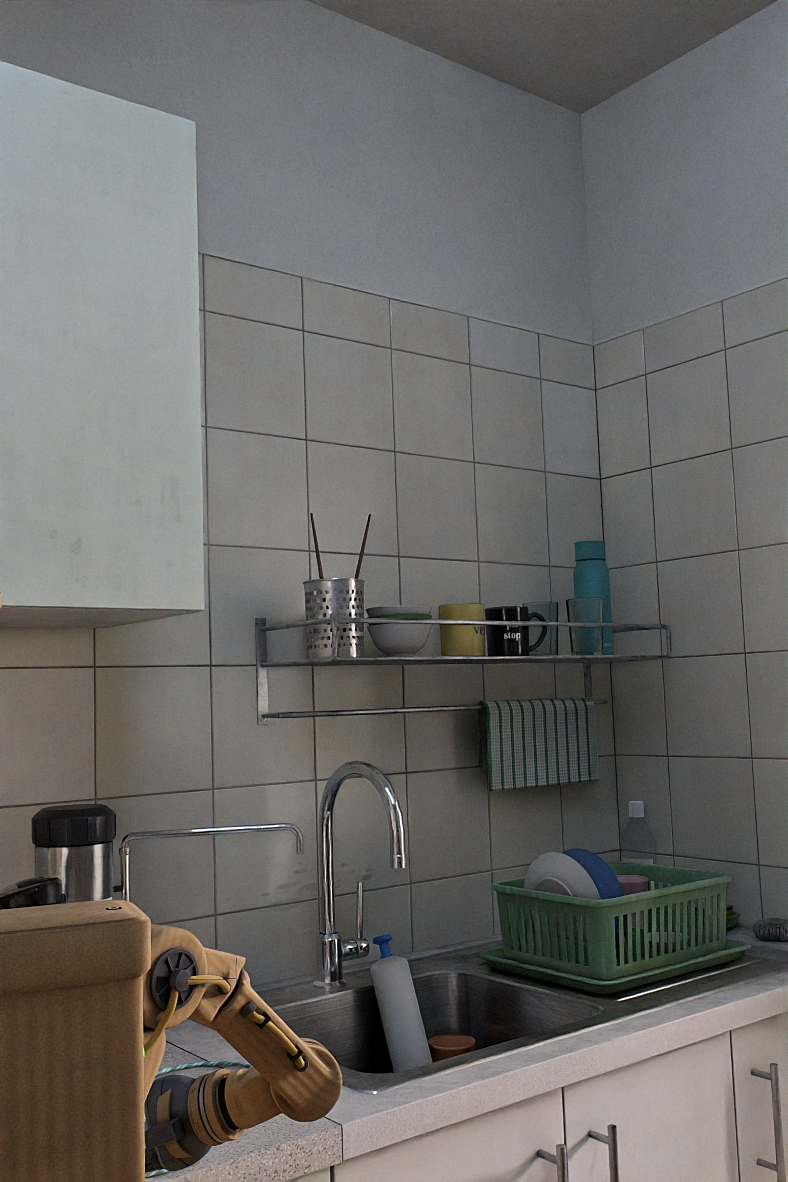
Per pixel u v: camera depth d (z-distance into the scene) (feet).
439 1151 4.345
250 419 6.399
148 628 5.891
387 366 7.050
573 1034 4.973
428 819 6.891
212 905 5.956
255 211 6.562
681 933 6.381
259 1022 3.006
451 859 6.969
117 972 1.890
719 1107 5.367
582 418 8.106
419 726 6.920
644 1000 5.539
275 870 6.207
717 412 7.374
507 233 7.825
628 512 7.940
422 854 6.836
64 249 4.683
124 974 1.895
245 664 6.225
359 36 7.181
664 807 7.607
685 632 7.518
